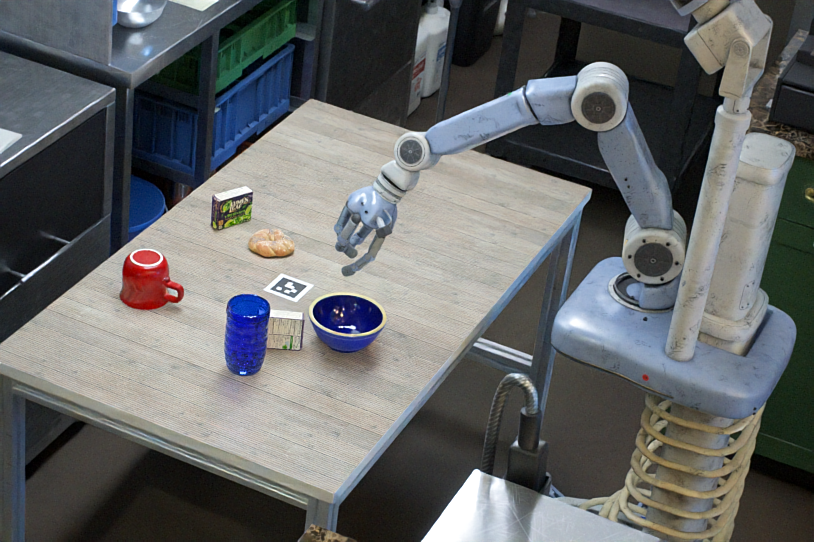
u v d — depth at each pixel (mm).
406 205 4048
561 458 4508
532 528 2824
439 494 4338
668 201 3347
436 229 3976
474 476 2916
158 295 3590
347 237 3416
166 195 4781
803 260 4179
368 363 3525
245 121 4809
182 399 3362
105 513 4145
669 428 3500
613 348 3324
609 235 5447
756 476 4537
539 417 2878
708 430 3390
